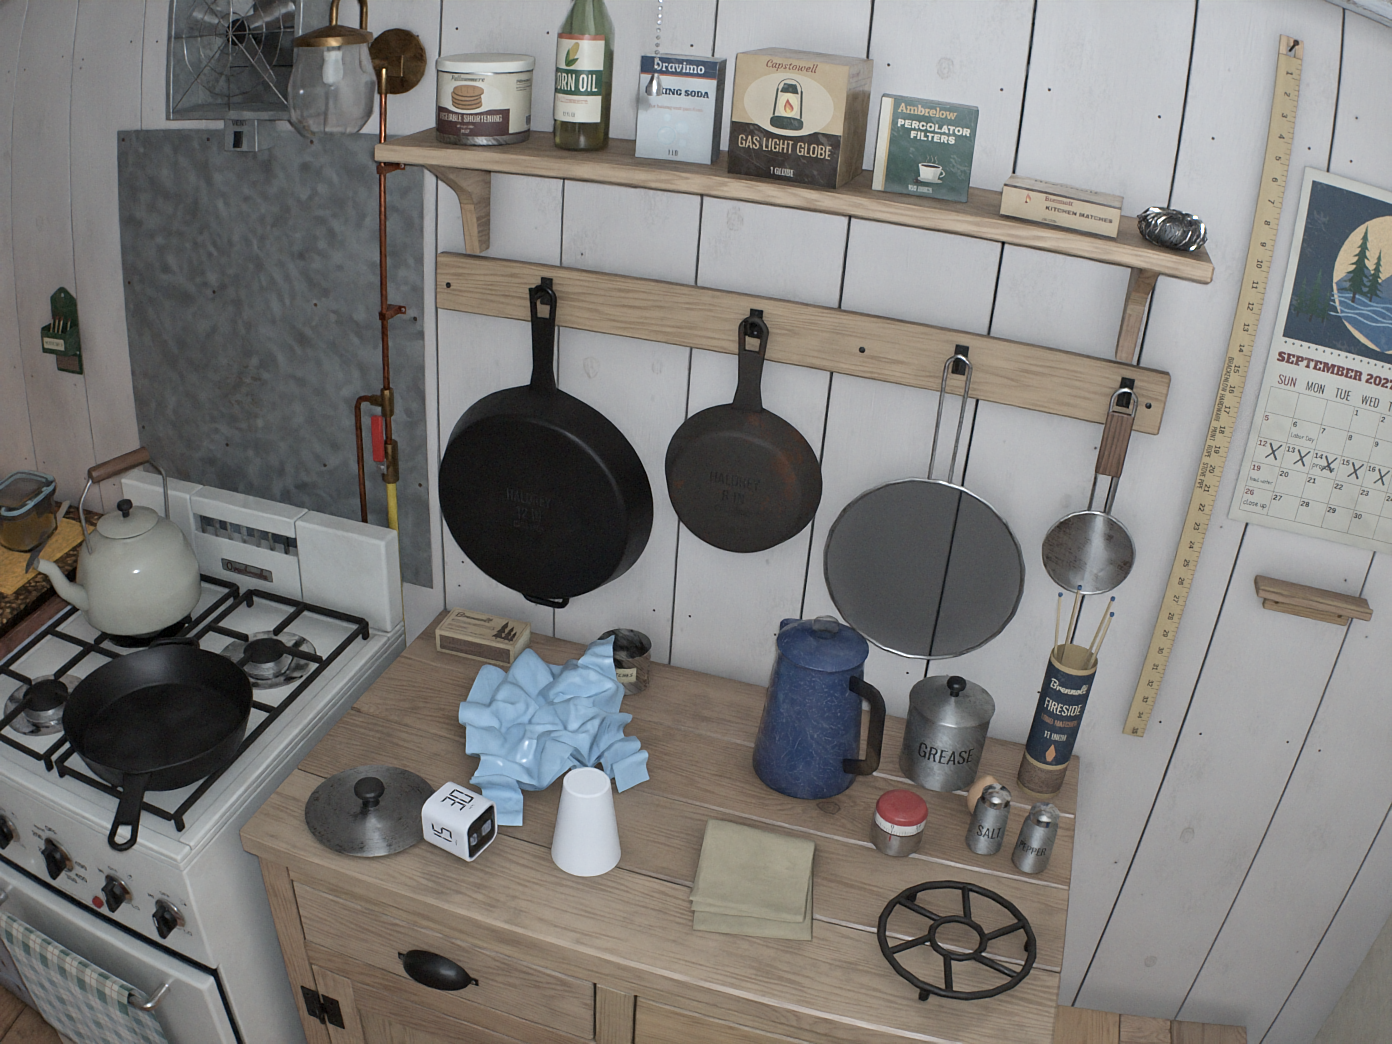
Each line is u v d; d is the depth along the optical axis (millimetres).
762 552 1568
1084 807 1605
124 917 1361
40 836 1349
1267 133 1146
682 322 1432
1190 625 1437
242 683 1432
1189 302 1262
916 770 1483
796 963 1215
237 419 1726
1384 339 1197
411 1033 1444
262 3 1390
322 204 1517
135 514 1574
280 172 1513
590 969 1223
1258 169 1168
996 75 1212
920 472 1453
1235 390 1276
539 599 1698
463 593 1746
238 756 1385
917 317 1366
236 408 1717
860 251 1350
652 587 1643
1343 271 1179
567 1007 1302
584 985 1273
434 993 1370
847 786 1469
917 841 1368
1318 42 1075
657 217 1401
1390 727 1408
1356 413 1247
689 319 1428
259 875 1423
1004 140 1243
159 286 1659
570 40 1211
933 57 1223
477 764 1462
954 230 1142
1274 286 1221
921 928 1270
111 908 1306
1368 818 1477
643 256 1429
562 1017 1314
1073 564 1413
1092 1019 1707
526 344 1529
